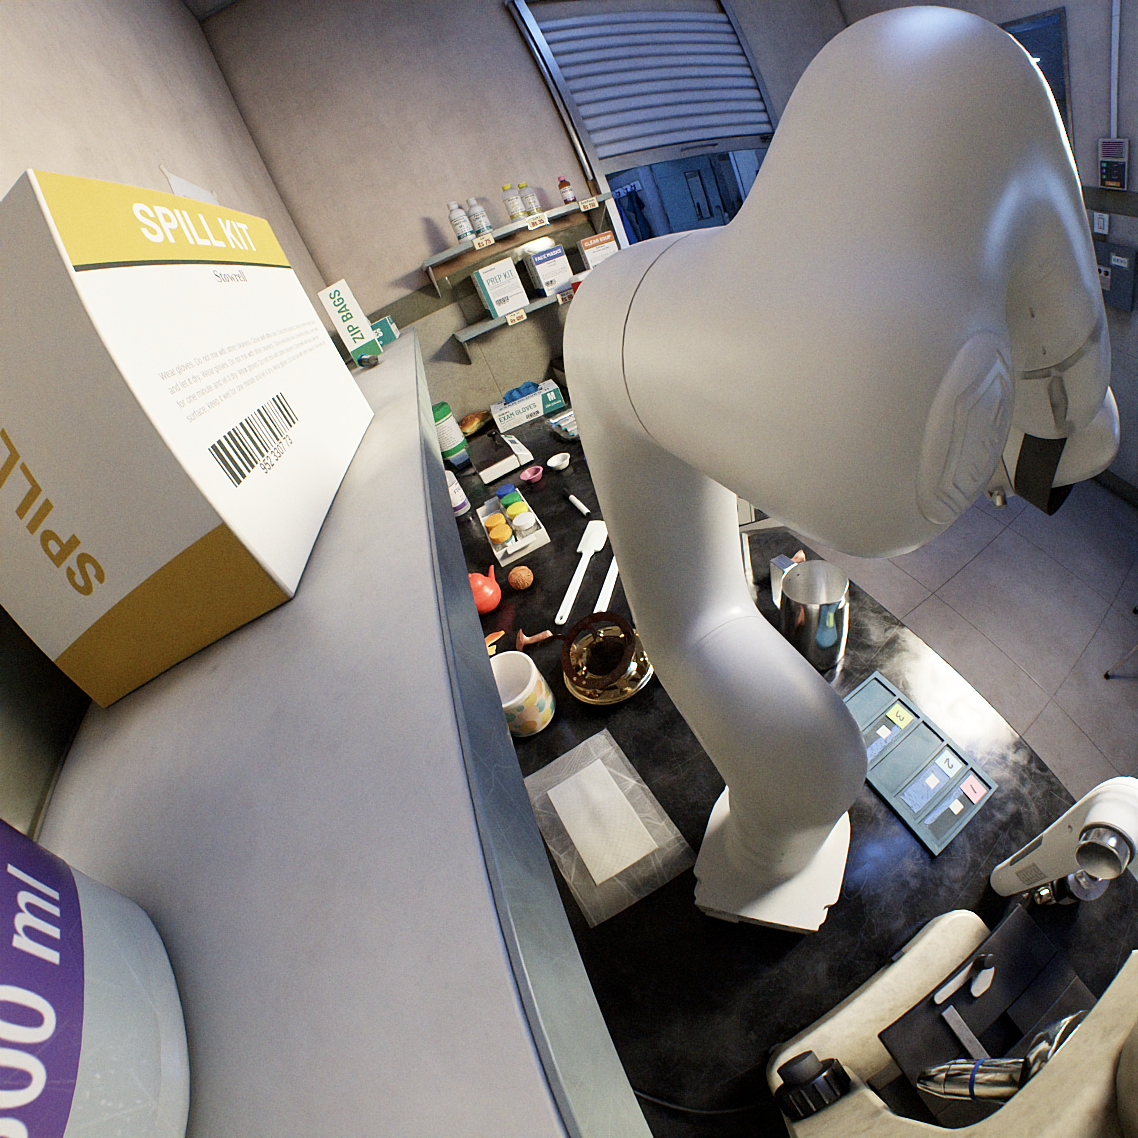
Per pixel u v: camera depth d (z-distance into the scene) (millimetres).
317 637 99
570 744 539
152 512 92
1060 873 141
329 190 1073
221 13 467
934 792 318
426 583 98
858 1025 178
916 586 1363
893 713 397
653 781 464
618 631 617
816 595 502
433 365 1521
